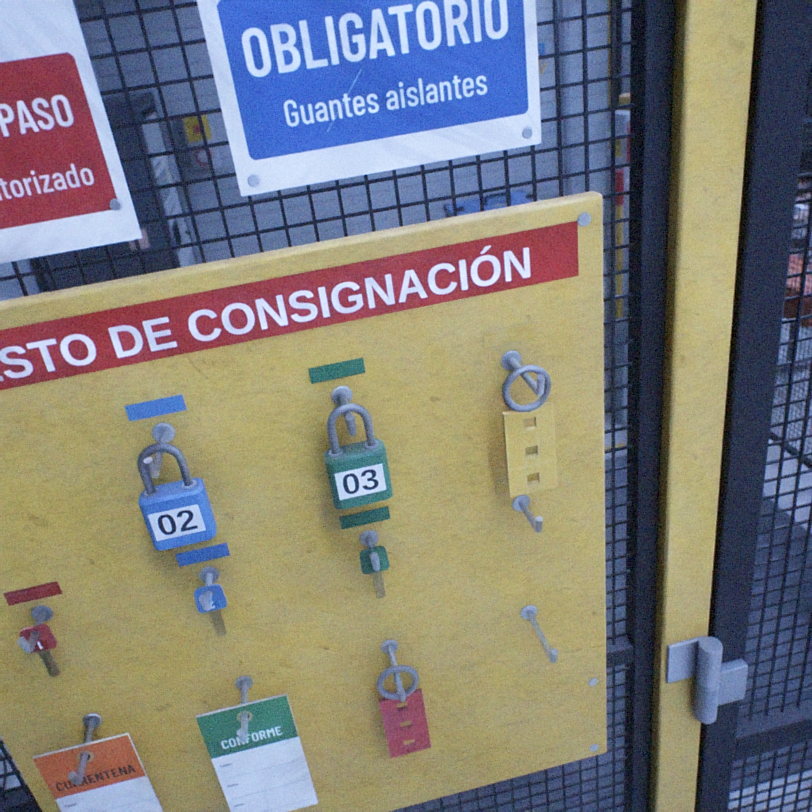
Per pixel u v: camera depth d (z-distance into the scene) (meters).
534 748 0.747
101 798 0.617
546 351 0.554
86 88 0.444
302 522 0.578
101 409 0.508
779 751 1.829
